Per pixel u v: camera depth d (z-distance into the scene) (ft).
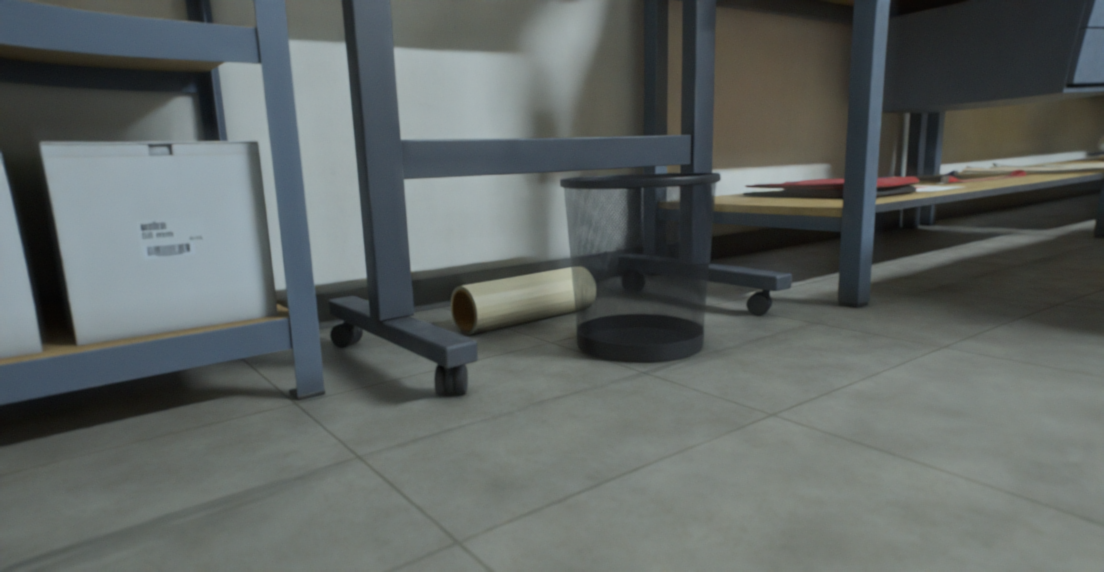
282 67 2.924
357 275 4.636
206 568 1.873
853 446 2.477
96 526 2.126
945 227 8.670
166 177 2.823
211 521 2.117
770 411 2.825
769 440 2.547
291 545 1.965
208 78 3.911
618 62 5.751
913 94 6.964
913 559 1.804
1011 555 1.828
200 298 2.959
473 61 4.941
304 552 1.927
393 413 2.945
